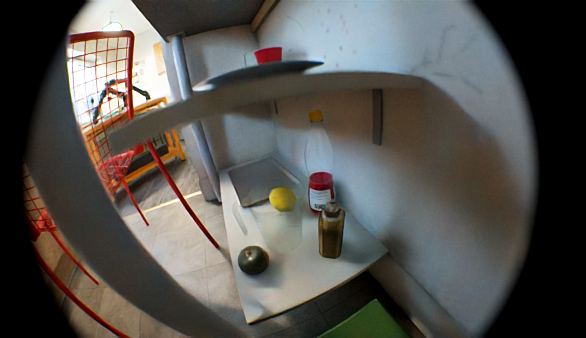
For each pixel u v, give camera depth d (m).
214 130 0.811
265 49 0.418
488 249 0.104
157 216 0.880
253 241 0.443
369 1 0.165
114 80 1.091
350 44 0.258
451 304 0.156
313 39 0.348
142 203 1.053
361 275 0.439
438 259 0.202
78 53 0.765
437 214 0.202
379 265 0.384
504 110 0.065
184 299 0.121
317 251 0.383
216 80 0.206
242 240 0.451
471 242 0.137
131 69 0.301
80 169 0.053
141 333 0.282
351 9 0.206
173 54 0.580
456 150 0.151
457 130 0.142
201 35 0.588
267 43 0.605
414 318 0.252
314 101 0.464
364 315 0.191
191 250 0.632
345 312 0.352
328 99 0.400
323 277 0.320
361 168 0.372
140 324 0.311
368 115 0.298
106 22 0.877
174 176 1.391
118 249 0.073
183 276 0.516
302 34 0.377
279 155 0.935
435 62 0.133
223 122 0.812
